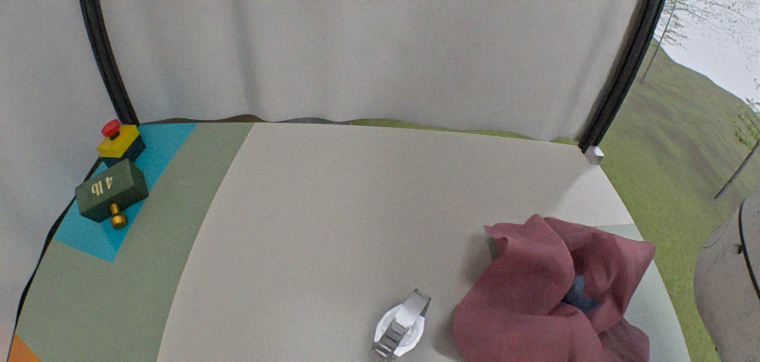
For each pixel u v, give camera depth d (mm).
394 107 490
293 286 269
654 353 208
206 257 274
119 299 205
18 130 145
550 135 504
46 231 214
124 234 267
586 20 337
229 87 437
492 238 338
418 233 335
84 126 310
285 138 442
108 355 154
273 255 292
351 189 376
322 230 325
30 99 163
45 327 126
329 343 232
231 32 370
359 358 224
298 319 245
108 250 243
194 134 431
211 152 402
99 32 267
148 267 246
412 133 481
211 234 297
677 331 222
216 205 330
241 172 377
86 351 142
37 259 177
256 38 363
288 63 408
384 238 326
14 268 123
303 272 283
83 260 218
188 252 274
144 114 436
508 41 390
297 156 413
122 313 195
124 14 285
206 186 350
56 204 240
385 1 356
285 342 225
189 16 321
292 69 418
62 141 253
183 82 404
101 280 211
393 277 291
